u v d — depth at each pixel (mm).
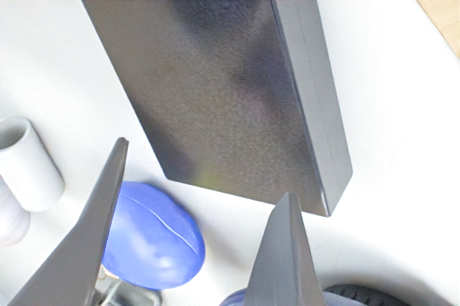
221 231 387
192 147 285
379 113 259
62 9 308
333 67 253
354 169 290
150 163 370
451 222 285
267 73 231
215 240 399
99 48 316
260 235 369
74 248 154
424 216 290
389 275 336
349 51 244
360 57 243
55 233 516
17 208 464
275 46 220
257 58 228
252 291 197
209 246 408
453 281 314
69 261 151
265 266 193
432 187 275
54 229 511
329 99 253
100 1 246
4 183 464
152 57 255
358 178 293
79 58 330
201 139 278
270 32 217
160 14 236
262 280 192
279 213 195
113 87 334
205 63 243
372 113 261
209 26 228
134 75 269
